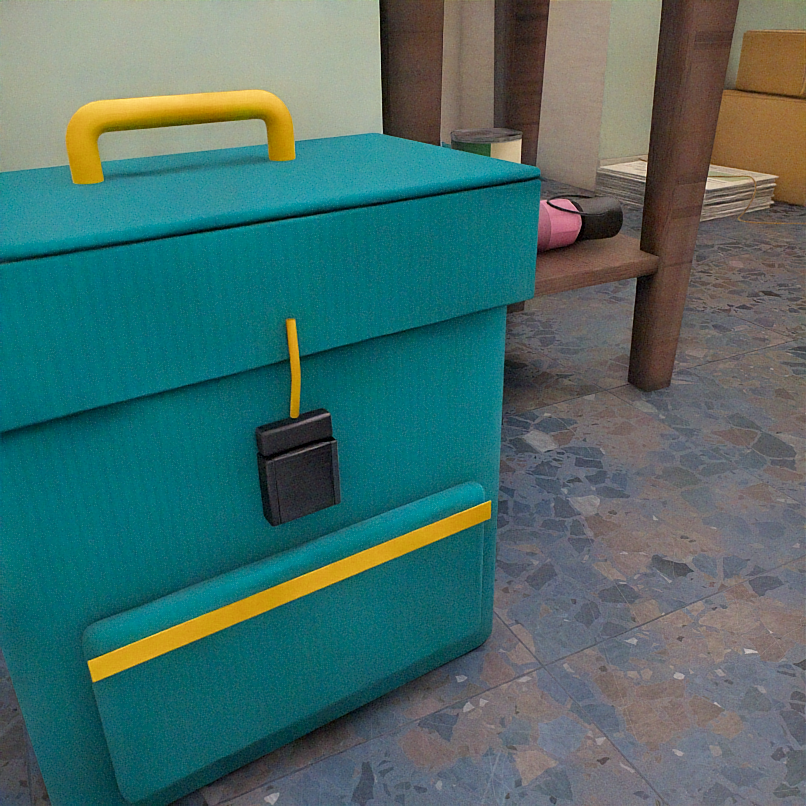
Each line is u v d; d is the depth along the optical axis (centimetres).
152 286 30.3
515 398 85.2
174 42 46.8
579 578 58.4
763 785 42.7
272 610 38.7
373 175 37.5
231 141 50.5
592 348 97.2
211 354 32.7
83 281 28.9
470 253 38.2
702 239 141.0
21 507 31.6
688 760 44.2
